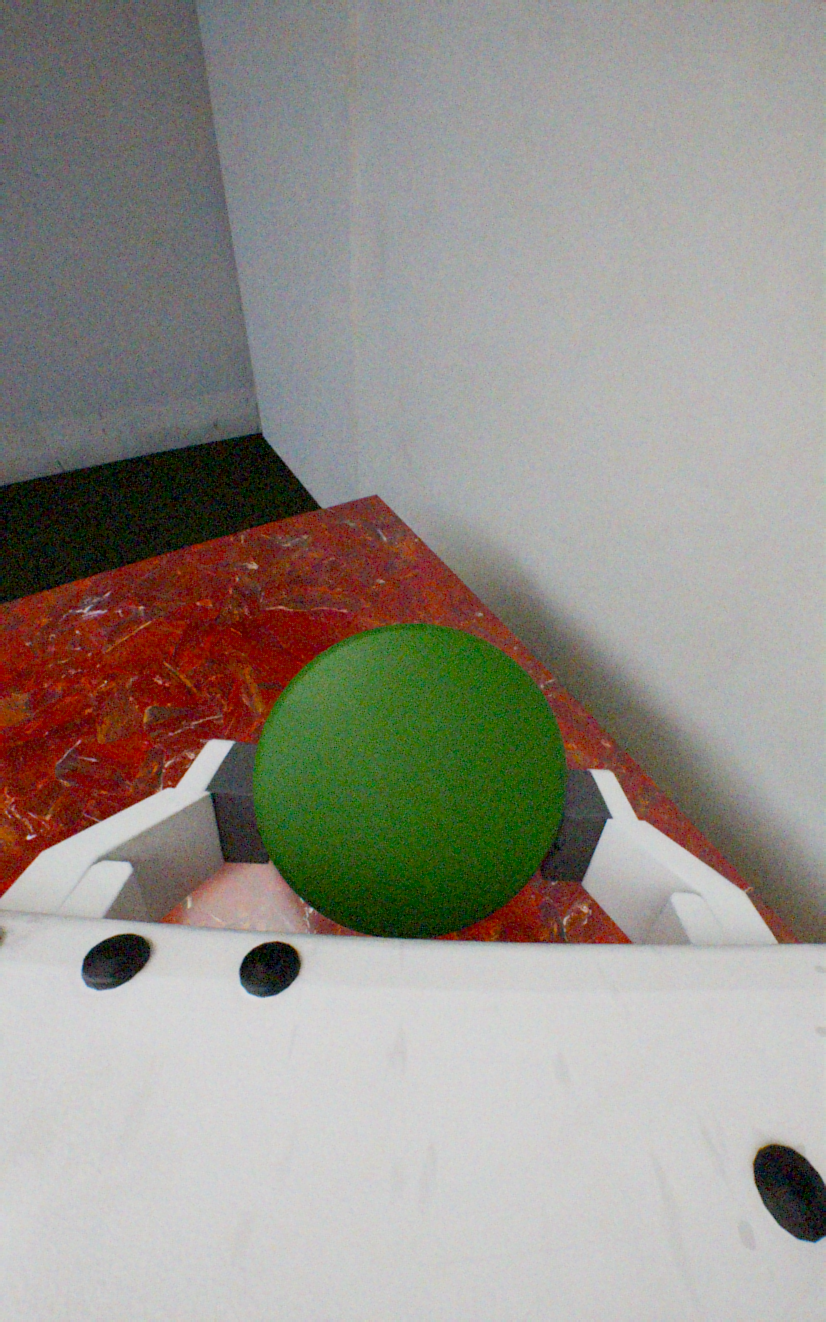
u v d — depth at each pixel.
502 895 0.080
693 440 0.722
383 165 0.994
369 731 0.075
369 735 0.075
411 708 0.076
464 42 0.724
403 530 0.848
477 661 0.080
